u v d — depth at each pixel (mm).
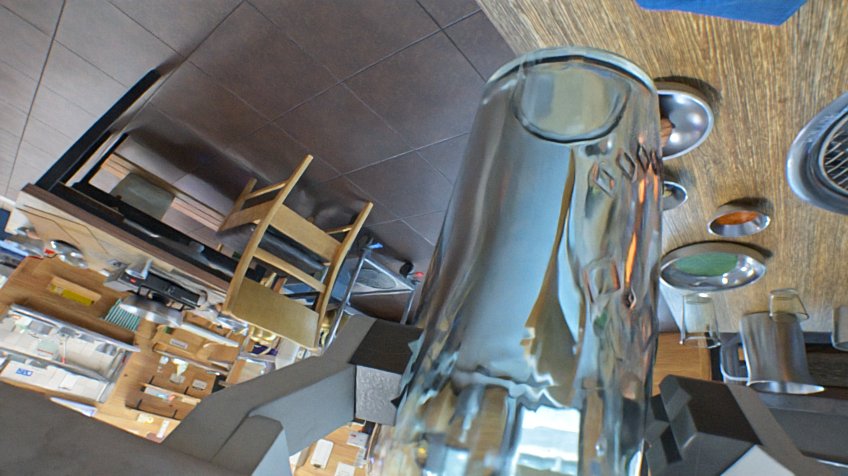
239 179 2065
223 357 2950
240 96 1491
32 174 2634
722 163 442
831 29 296
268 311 1458
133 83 1536
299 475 3752
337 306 1997
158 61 1395
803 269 580
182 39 1277
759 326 714
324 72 1300
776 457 54
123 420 3652
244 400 60
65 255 1626
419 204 1903
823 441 741
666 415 72
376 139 1558
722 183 470
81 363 7055
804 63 321
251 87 1434
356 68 1257
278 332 1449
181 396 3897
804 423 772
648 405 78
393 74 1249
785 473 53
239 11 1134
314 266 1868
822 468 53
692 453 61
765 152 411
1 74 1660
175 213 2660
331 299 2741
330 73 1299
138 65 1433
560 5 332
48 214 1213
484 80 1188
